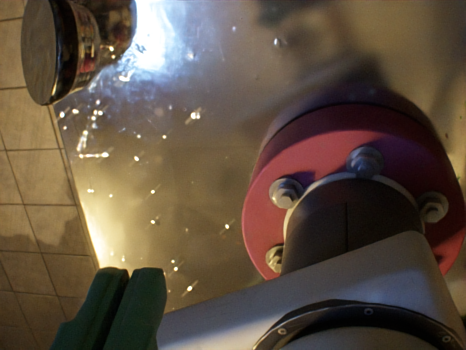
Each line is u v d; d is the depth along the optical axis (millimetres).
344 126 340
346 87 372
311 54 365
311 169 355
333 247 285
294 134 363
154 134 419
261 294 265
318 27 354
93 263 1678
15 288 1822
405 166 341
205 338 260
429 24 339
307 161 352
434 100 364
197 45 376
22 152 1507
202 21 366
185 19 368
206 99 396
